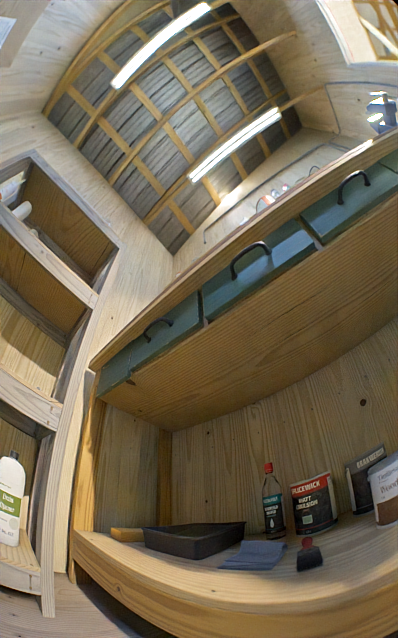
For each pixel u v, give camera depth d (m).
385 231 0.309
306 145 1.642
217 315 0.513
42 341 0.763
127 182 1.966
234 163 2.156
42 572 0.183
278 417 0.781
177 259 2.351
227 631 0.117
